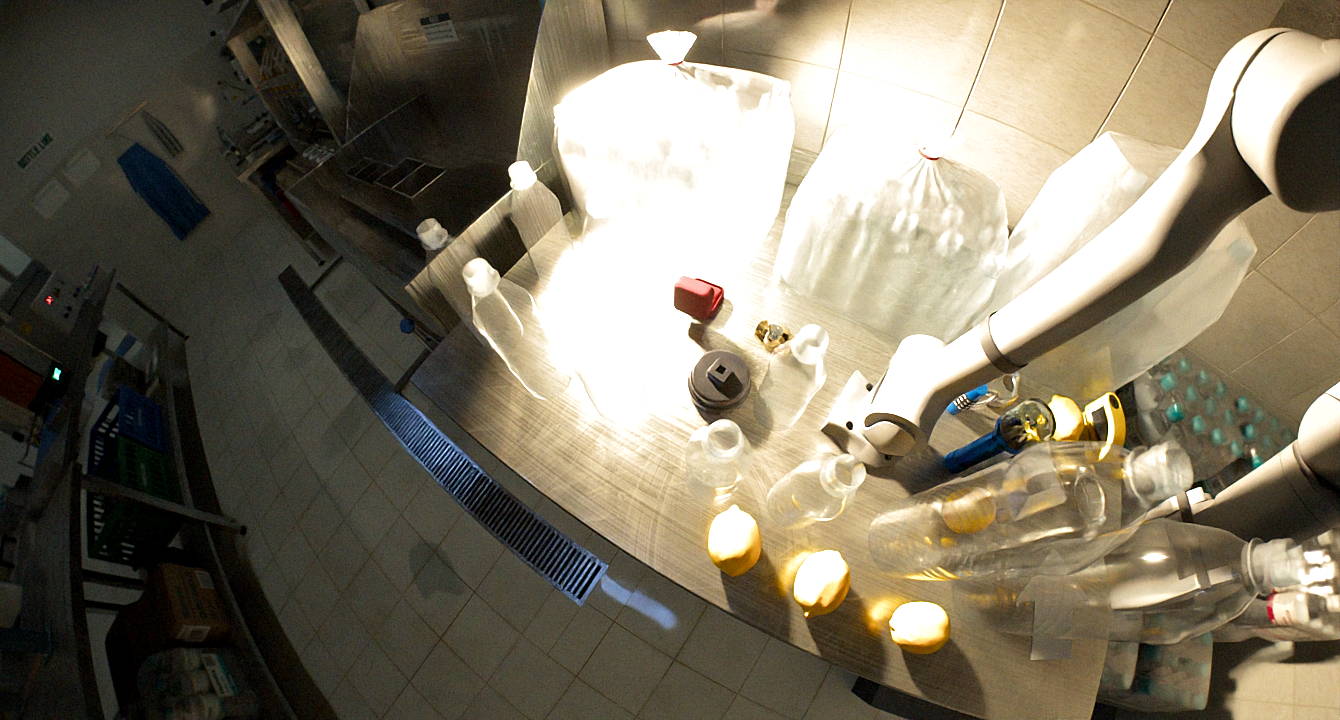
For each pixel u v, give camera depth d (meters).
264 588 0.920
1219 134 0.058
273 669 0.736
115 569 0.814
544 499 1.142
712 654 0.833
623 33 0.643
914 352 0.327
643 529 0.380
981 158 0.456
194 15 1.448
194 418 1.413
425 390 0.506
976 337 0.233
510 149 1.107
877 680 0.254
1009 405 0.396
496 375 0.511
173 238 2.035
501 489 1.169
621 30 0.639
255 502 1.135
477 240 0.616
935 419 0.287
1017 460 0.319
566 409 0.472
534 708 0.761
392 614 0.916
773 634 0.302
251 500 1.139
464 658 0.846
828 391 0.449
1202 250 0.081
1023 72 0.331
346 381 1.479
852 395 0.414
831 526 0.357
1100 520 0.277
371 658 0.820
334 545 1.048
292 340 1.672
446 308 0.612
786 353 0.476
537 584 0.984
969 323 0.477
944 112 0.446
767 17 0.493
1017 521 0.312
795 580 0.315
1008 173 0.441
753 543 0.321
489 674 0.819
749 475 0.403
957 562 0.306
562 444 0.445
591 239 0.652
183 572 0.641
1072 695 0.174
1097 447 0.311
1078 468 0.323
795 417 0.436
